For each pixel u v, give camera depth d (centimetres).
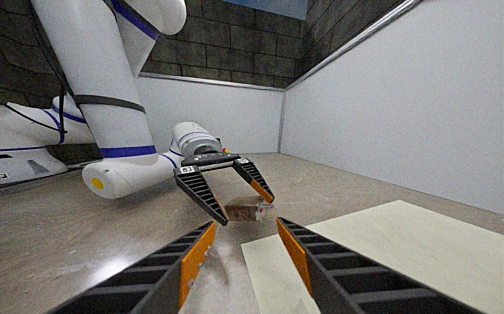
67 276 13.2
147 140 25.5
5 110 31.3
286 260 15.1
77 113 38.6
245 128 102.9
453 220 22.8
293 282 12.8
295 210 25.4
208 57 96.8
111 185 20.5
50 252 15.8
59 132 39.0
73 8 16.5
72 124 40.6
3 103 30.4
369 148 46.2
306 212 24.8
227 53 98.5
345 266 5.2
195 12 86.9
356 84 49.2
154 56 90.0
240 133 103.3
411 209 26.2
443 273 13.9
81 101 19.0
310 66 98.8
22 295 11.6
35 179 34.3
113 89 20.3
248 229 20.1
